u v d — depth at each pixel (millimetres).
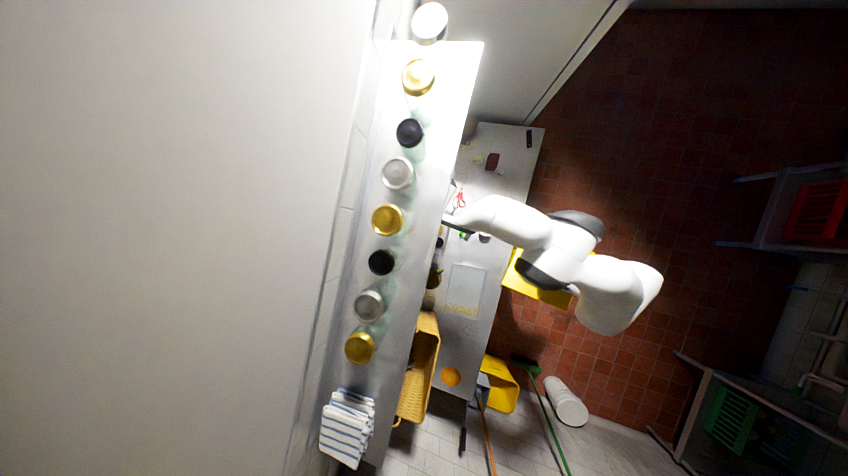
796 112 1301
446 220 531
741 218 1376
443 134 430
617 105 1508
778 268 1344
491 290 892
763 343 1372
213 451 240
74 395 129
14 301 103
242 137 190
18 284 103
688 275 1448
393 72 449
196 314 187
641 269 447
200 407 211
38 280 108
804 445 1062
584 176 1568
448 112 426
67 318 119
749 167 1358
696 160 1417
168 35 132
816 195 1082
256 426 303
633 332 1531
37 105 97
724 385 1243
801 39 1285
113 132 120
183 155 152
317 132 283
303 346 378
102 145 117
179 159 151
